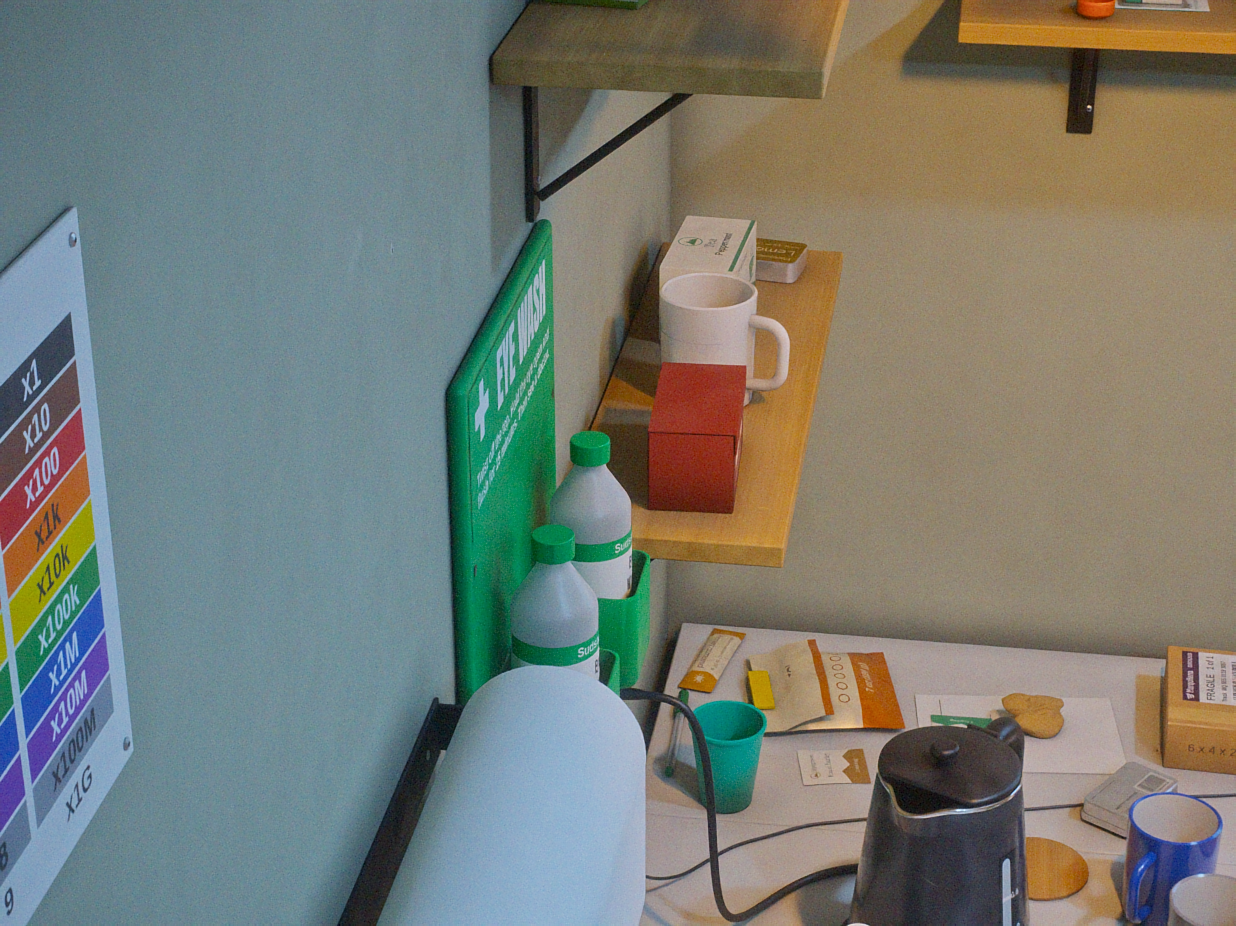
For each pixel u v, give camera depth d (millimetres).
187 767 1004
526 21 1581
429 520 1432
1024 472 2521
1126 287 2417
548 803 1316
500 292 1589
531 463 1690
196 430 987
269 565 1104
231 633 1053
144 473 927
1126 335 2439
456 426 1458
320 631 1201
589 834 1321
